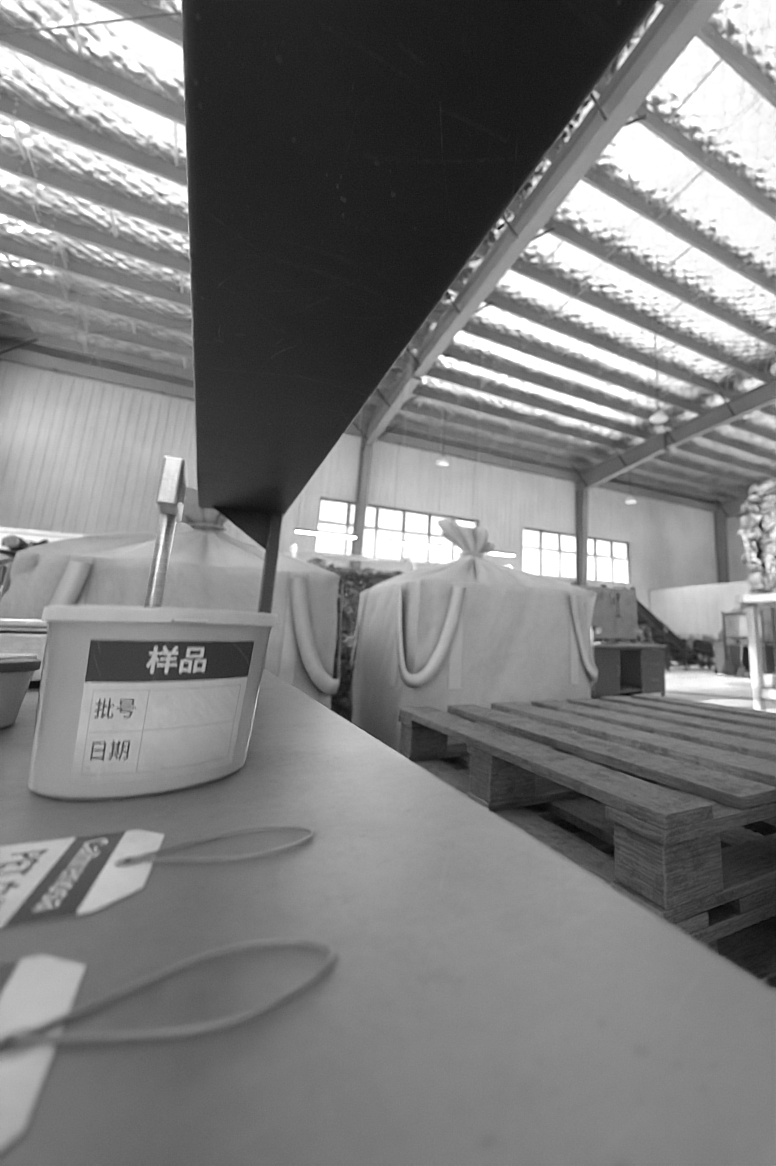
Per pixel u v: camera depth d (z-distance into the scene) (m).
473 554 2.504
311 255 0.414
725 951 0.816
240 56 0.272
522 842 0.236
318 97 0.292
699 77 7.404
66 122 7.964
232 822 0.253
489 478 20.407
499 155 0.325
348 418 0.730
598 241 10.334
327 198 0.360
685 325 12.956
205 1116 0.100
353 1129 0.098
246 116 0.303
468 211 0.368
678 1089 0.108
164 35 6.649
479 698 1.934
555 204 8.442
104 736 0.282
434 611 1.932
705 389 15.521
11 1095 0.103
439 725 1.332
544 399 16.637
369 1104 0.103
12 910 0.170
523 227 9.243
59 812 0.262
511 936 0.162
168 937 0.158
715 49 6.834
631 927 0.168
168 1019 0.125
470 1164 0.092
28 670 0.480
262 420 0.743
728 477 23.341
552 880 0.200
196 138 0.318
